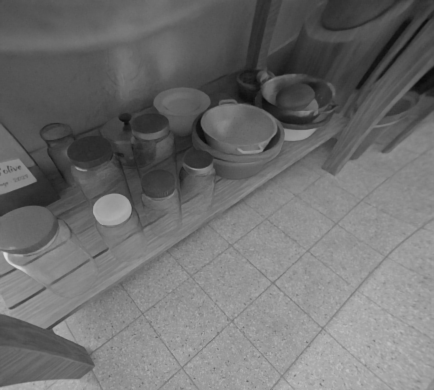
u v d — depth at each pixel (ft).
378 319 2.534
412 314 2.583
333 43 3.733
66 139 2.108
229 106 2.633
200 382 2.200
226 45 3.653
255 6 3.686
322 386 2.197
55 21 0.629
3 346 1.204
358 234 3.125
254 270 2.827
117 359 2.298
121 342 2.382
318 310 2.574
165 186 1.790
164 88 3.398
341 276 2.794
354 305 2.607
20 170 2.027
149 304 2.594
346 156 3.418
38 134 2.762
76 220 2.304
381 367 2.309
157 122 1.984
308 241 3.057
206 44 3.423
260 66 3.757
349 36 3.737
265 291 2.686
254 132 2.712
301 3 4.293
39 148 2.854
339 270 2.836
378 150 4.051
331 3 3.846
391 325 2.509
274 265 2.866
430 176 3.666
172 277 2.768
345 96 4.267
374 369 2.296
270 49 4.325
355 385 2.220
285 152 2.894
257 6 3.418
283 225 3.193
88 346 2.358
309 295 2.665
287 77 3.106
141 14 0.714
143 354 2.325
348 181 3.667
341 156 3.470
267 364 2.286
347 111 4.082
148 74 3.123
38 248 1.361
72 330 2.439
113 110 3.124
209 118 2.592
